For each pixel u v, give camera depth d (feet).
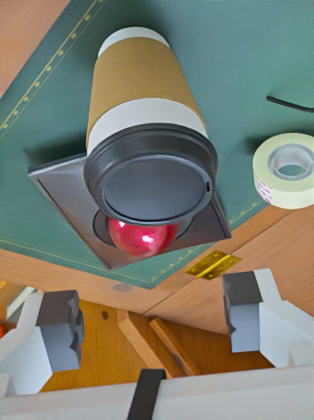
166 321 2.012
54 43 0.986
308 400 0.337
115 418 0.338
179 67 0.933
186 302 1.912
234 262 1.728
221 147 1.277
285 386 0.348
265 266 1.781
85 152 1.157
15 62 1.009
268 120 1.226
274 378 0.357
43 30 0.964
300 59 1.096
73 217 1.265
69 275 1.652
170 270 1.710
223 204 1.463
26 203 1.343
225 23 1.003
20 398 0.363
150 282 1.754
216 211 1.346
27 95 1.073
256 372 0.365
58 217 1.407
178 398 0.347
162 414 0.338
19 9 0.925
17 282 1.642
